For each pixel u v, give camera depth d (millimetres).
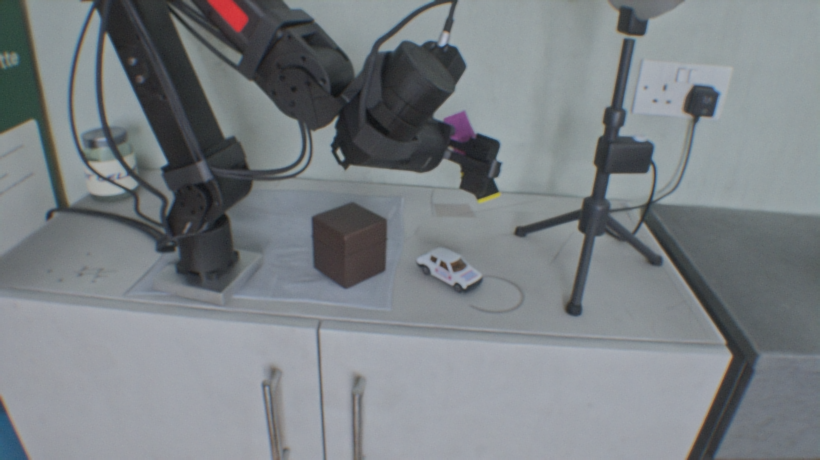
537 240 746
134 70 498
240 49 462
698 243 760
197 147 503
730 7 754
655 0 491
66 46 839
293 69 444
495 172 518
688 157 841
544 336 558
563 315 589
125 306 565
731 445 613
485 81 830
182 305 574
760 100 812
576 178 892
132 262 642
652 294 634
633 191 896
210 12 458
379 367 569
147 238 697
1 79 759
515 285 640
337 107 449
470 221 789
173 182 535
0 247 779
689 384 557
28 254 643
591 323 578
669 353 540
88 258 644
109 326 569
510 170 893
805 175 861
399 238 730
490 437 607
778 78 794
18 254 641
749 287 656
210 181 526
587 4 769
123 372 599
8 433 703
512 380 566
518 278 655
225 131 891
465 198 863
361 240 601
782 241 778
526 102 840
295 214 781
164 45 500
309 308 580
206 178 514
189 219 542
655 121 840
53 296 571
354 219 615
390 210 808
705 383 556
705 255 728
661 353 540
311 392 592
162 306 570
